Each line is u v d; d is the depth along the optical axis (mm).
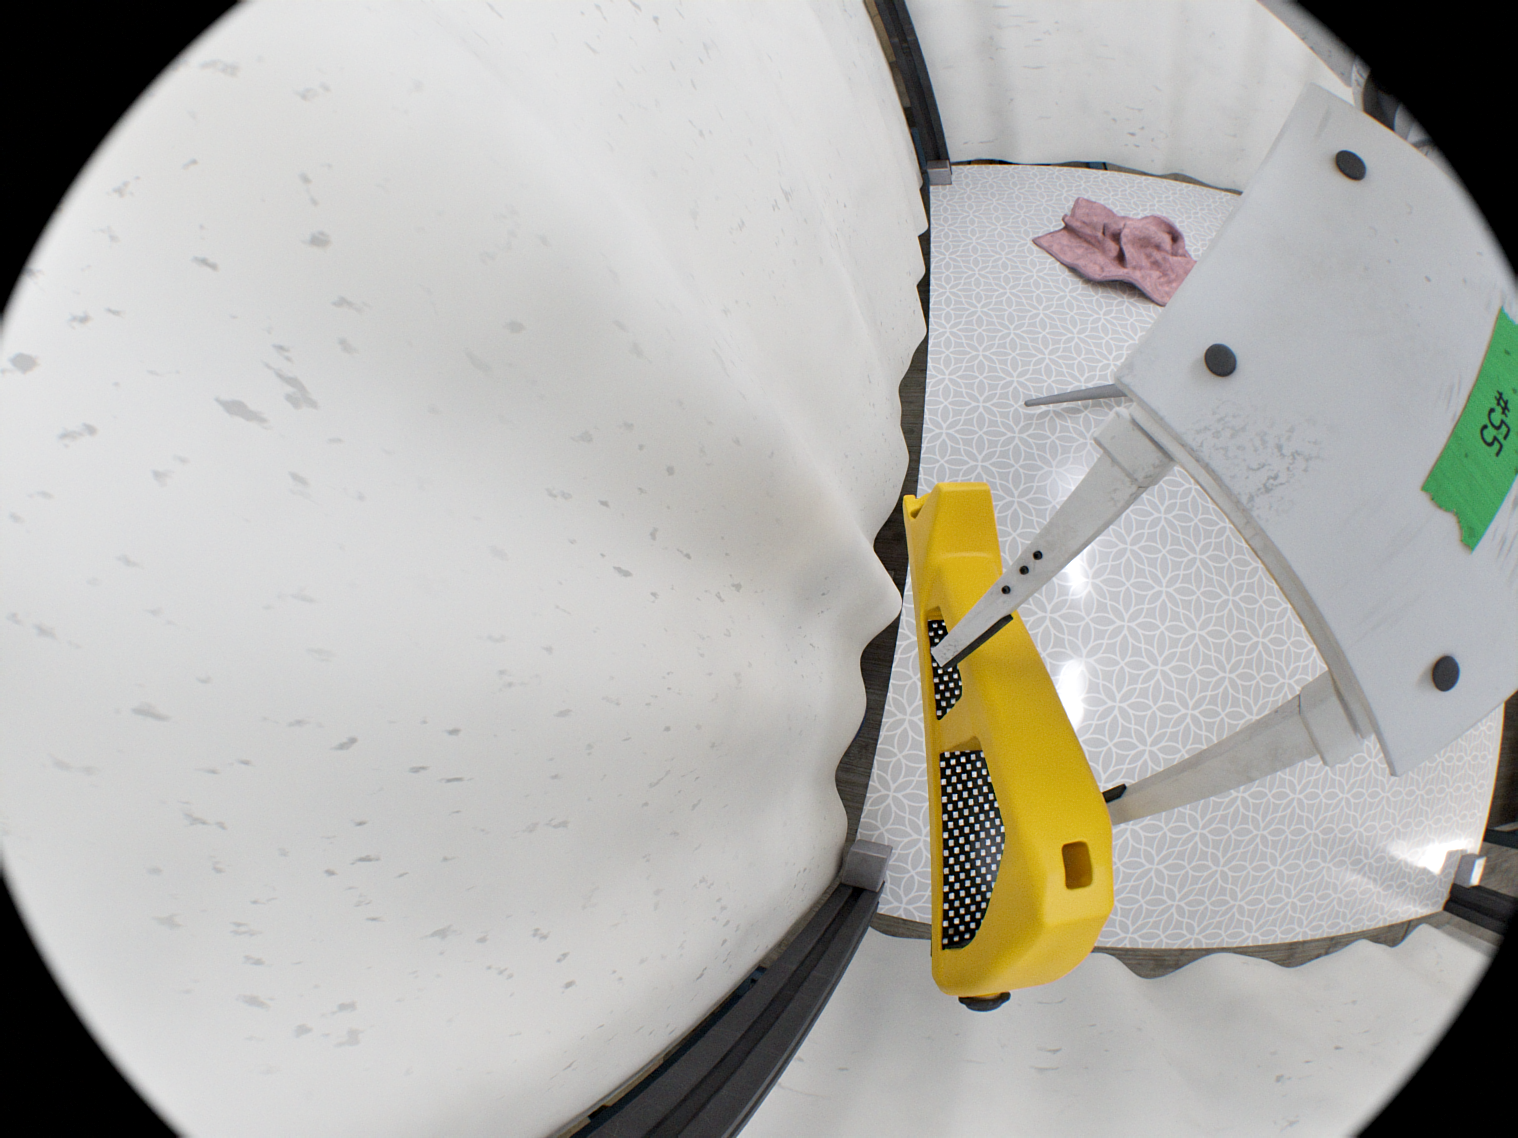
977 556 212
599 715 131
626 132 107
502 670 100
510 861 112
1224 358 51
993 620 138
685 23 88
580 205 78
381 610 73
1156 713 355
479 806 99
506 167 59
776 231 192
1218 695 331
